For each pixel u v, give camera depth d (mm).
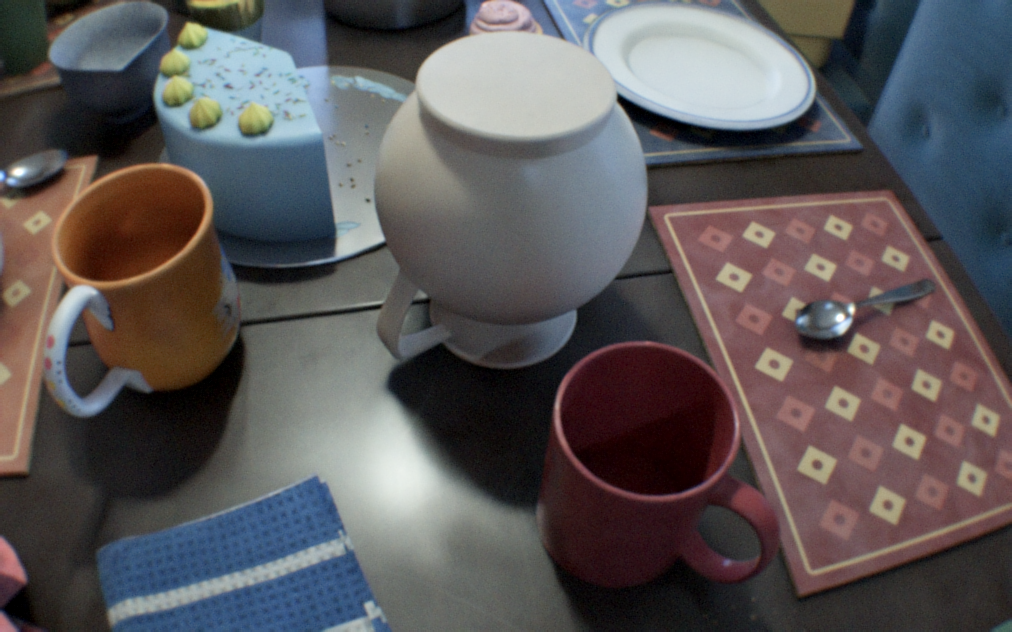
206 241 389
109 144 600
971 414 443
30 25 639
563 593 375
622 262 401
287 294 498
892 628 356
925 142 921
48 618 342
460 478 418
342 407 444
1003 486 406
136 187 421
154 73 586
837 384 458
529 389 457
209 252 397
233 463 416
